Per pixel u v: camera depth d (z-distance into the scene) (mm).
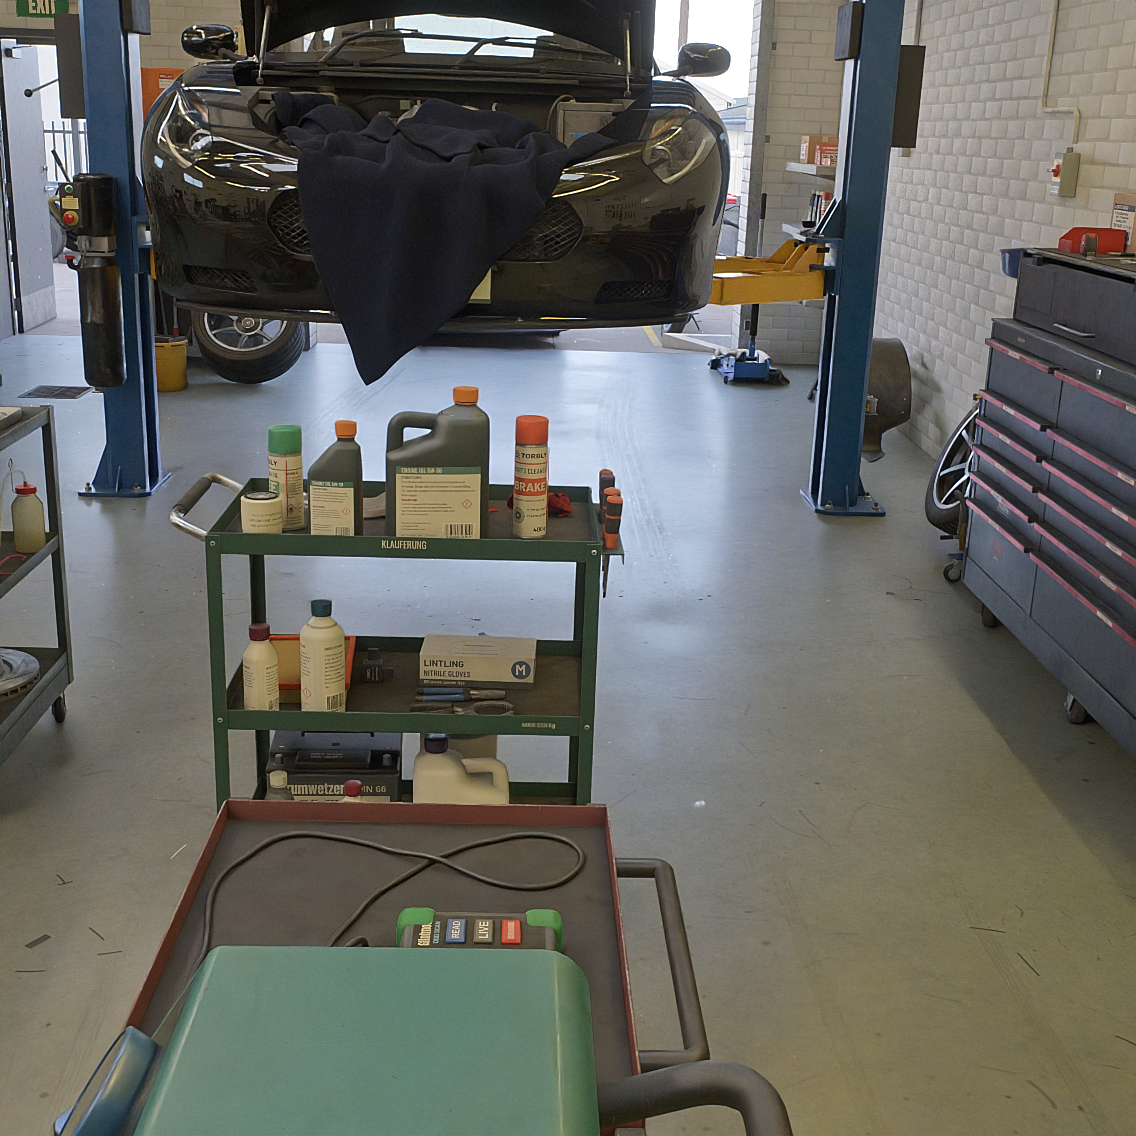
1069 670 3977
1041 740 4026
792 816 3524
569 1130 737
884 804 3605
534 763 3768
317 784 2993
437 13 4896
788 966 2886
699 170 4170
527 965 876
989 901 3161
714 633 4798
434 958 881
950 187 7372
